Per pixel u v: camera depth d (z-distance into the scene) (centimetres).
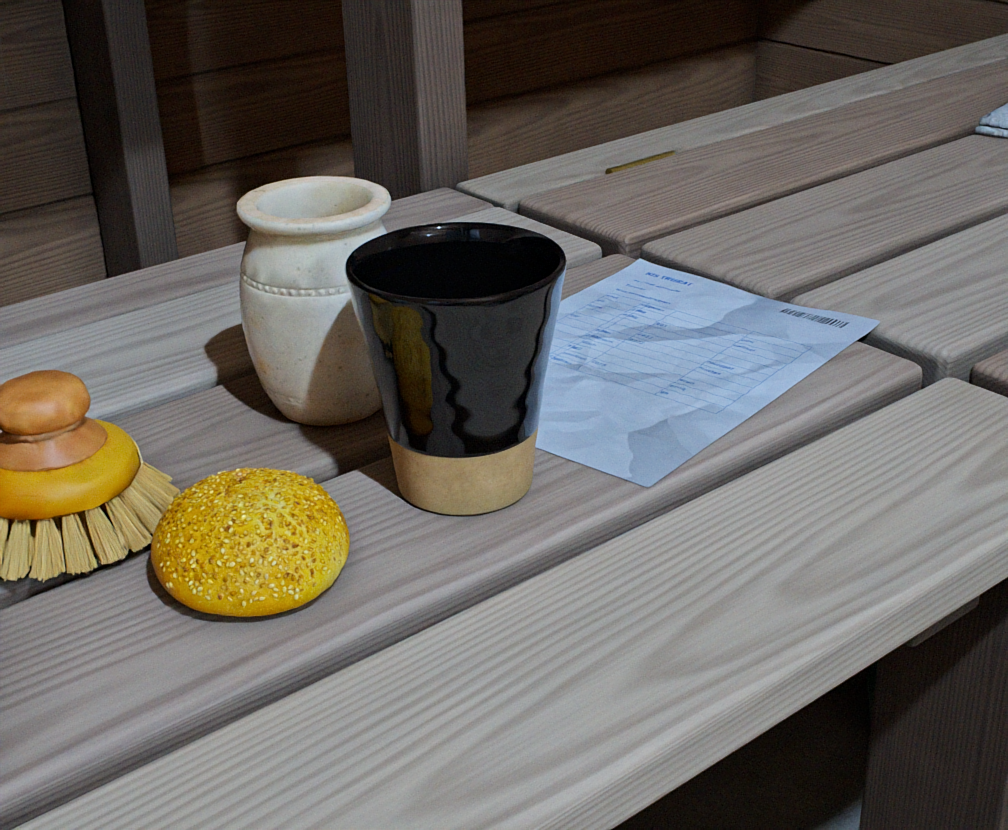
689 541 55.3
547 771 43.8
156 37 138.5
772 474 59.8
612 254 86.7
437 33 91.7
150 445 63.4
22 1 129.5
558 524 56.7
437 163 95.3
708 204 90.5
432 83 92.8
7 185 134.0
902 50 175.8
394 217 90.4
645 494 58.8
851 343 71.1
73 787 45.0
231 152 148.0
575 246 84.4
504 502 57.5
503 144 171.0
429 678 48.1
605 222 88.0
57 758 44.9
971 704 71.8
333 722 46.2
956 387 66.6
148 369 70.5
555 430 63.6
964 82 115.7
